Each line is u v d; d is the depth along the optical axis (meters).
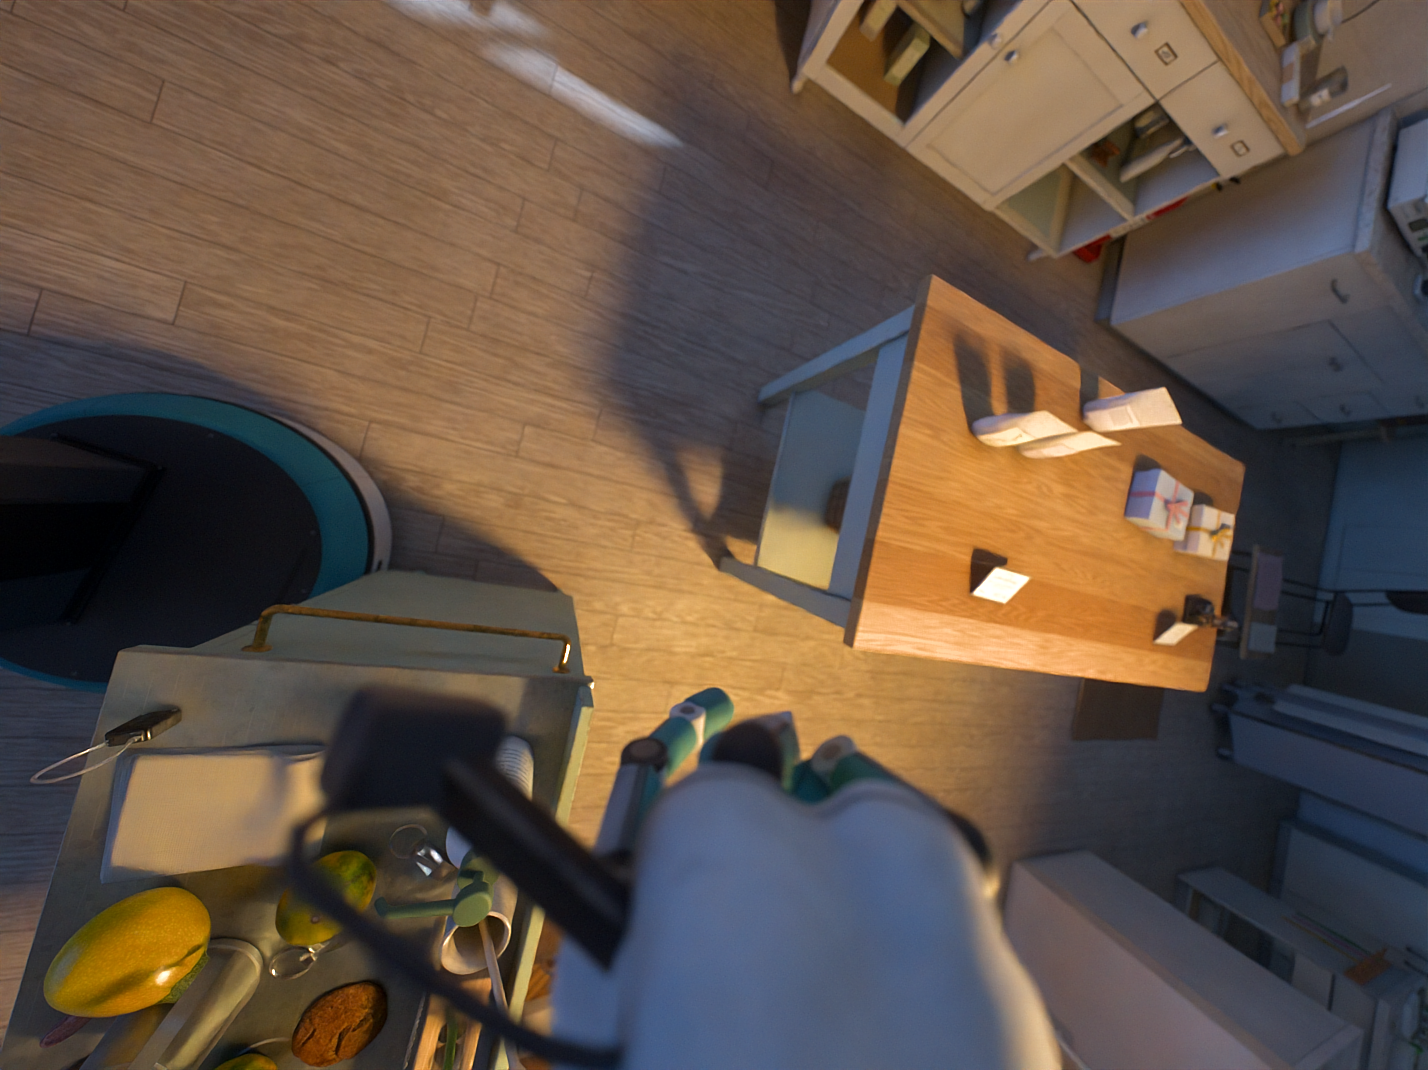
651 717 1.427
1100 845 2.526
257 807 0.457
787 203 1.536
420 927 0.528
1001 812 2.158
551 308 1.253
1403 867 3.178
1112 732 2.501
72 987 0.361
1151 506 1.026
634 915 0.079
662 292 1.377
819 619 1.672
